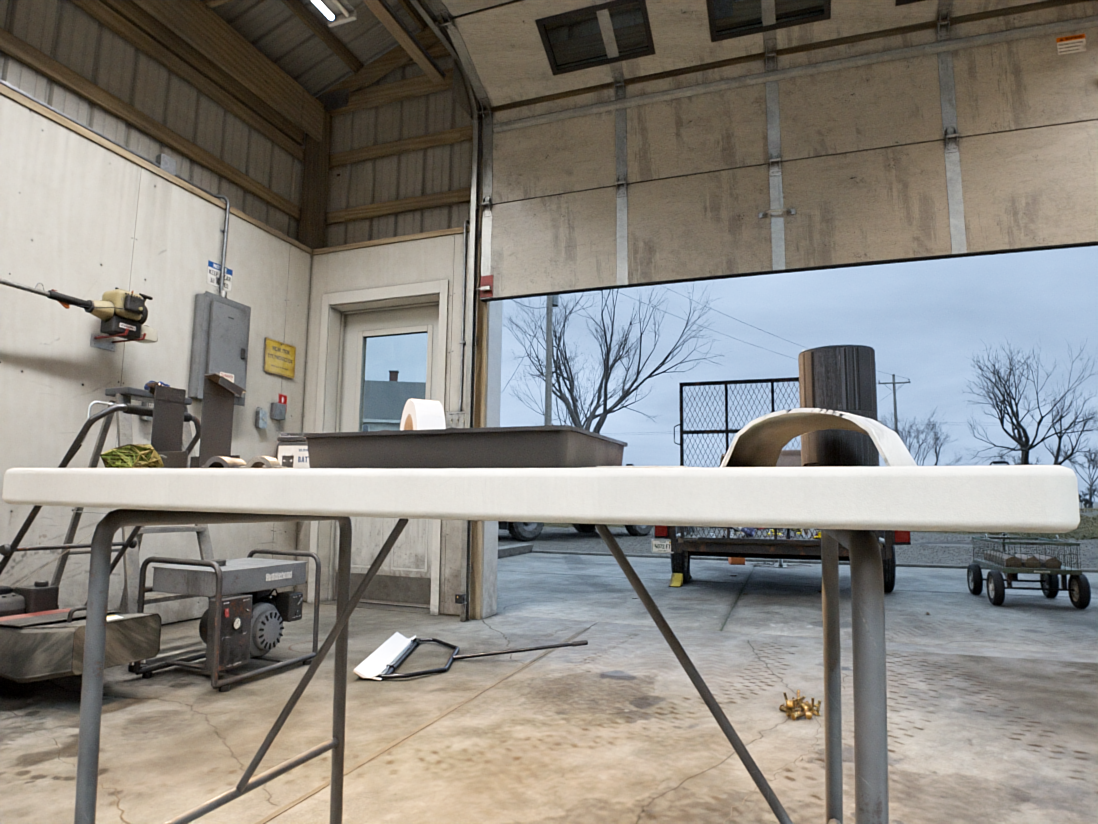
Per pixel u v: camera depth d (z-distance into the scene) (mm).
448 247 4574
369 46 5111
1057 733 2107
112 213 3464
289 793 1642
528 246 4257
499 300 4326
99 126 3589
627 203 4053
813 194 3672
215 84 4361
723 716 799
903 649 3386
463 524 4140
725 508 523
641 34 4366
